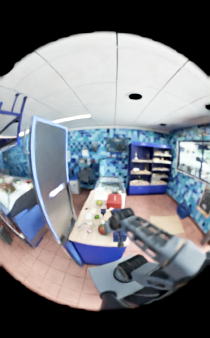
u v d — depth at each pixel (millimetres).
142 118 1912
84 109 1511
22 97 498
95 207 1126
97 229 754
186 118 1124
